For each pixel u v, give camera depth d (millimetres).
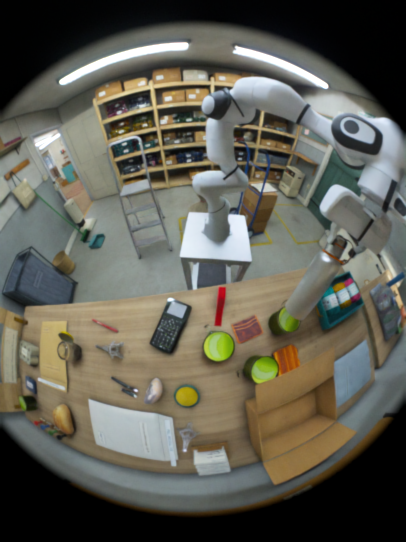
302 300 288
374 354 309
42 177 1109
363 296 480
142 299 534
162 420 293
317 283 256
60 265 1462
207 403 334
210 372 391
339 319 391
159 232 1971
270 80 111
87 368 383
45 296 1021
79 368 379
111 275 1647
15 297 747
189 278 993
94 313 505
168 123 1527
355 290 405
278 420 259
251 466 153
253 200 1523
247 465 164
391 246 668
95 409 282
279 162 2324
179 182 2567
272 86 119
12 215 744
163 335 442
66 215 1834
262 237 1844
